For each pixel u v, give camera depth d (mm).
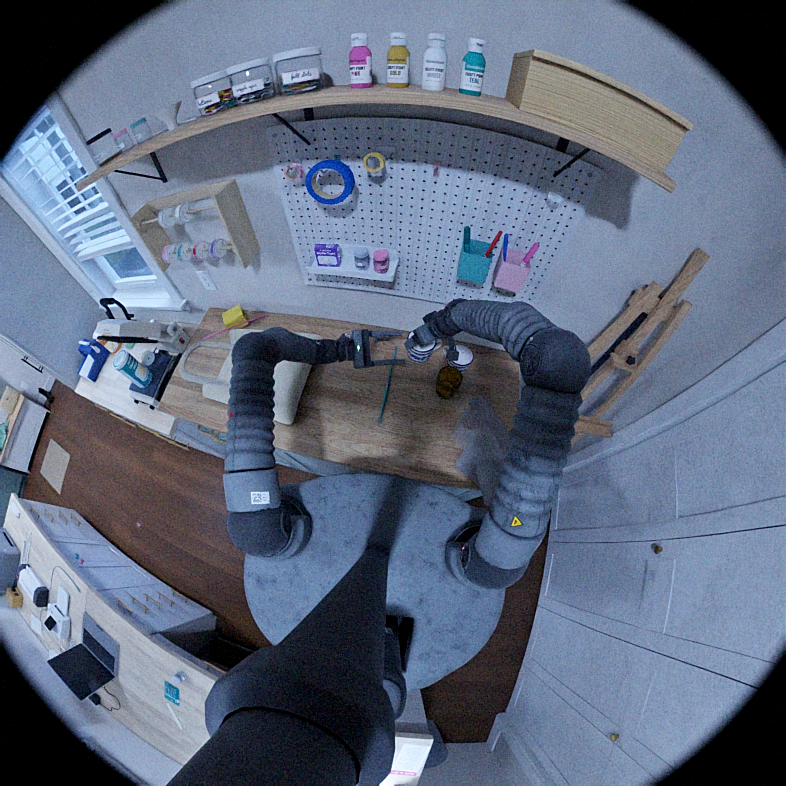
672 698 294
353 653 78
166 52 183
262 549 376
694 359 665
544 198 485
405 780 462
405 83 269
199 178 541
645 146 199
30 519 740
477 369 1033
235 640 1257
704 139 187
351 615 118
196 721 506
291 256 835
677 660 363
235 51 229
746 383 435
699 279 471
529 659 1178
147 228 635
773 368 335
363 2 167
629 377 851
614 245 534
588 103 185
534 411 311
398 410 962
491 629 441
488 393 995
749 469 391
